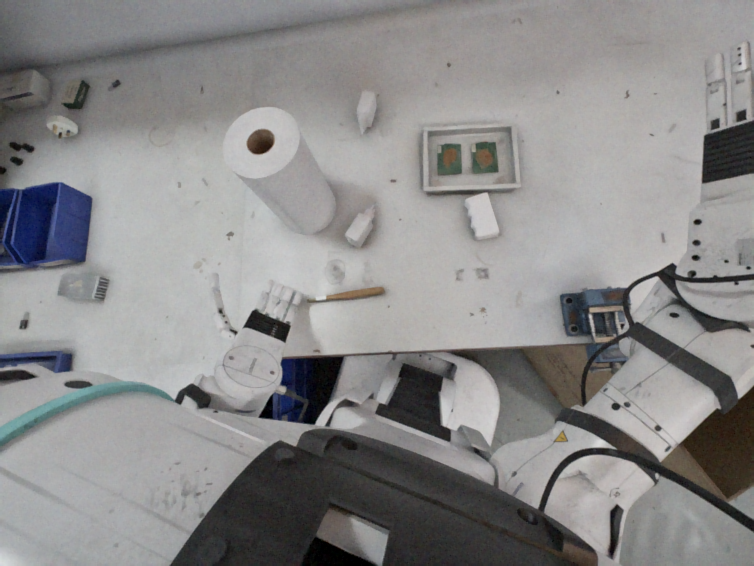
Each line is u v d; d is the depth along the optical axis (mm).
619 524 338
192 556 74
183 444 103
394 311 653
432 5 818
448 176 702
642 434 319
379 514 92
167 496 87
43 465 88
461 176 698
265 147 551
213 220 753
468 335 625
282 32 859
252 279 707
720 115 365
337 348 650
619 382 352
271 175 493
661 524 1191
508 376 1368
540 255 643
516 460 362
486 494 123
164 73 876
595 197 656
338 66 810
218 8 811
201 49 880
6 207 811
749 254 289
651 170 655
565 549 101
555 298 621
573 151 684
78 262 772
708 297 306
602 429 330
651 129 675
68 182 831
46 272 776
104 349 712
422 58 785
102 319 729
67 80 915
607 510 329
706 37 707
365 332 651
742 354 296
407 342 636
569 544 102
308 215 636
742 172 335
